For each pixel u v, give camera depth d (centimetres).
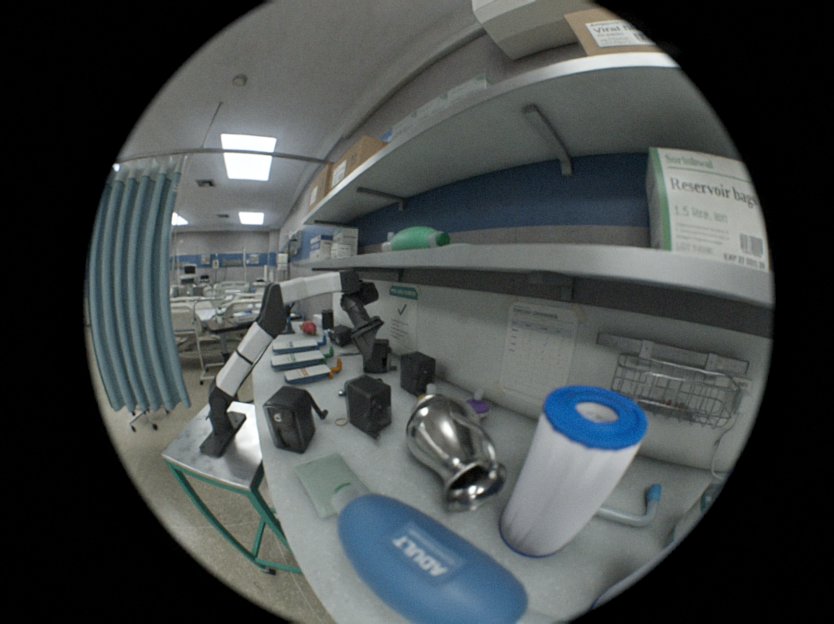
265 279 335.1
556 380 48.1
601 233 39.0
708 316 21.1
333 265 79.5
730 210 8.8
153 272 73.8
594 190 38.5
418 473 35.1
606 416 19.1
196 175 158.3
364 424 44.9
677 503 11.9
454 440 31.0
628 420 15.0
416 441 33.6
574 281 45.1
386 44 67.4
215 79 46.8
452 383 75.4
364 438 43.9
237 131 116.0
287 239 383.5
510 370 58.0
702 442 17.1
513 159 48.6
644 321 32.7
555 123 30.0
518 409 56.1
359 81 98.6
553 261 24.3
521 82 22.2
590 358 42.0
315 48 59.8
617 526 15.4
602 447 13.0
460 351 71.4
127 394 48.7
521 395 55.4
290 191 301.0
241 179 216.3
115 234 40.5
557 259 23.9
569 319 45.8
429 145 46.3
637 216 32.1
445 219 73.8
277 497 22.9
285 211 405.1
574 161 40.4
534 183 49.5
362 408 44.4
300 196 289.4
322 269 132.4
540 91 22.7
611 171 34.3
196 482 58.5
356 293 71.8
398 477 33.7
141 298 67.9
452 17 46.7
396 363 89.6
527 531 16.8
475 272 66.2
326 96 108.7
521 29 27.9
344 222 134.6
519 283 55.9
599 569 9.3
